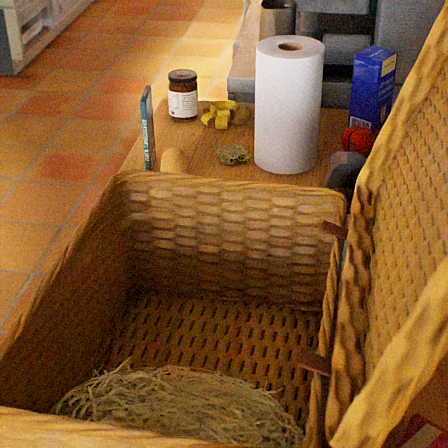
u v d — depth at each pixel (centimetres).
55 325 84.7
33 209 295.4
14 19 391.3
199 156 149.0
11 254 269.8
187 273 108.8
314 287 105.7
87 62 427.4
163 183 101.6
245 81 173.0
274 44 136.1
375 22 185.6
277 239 103.1
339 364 68.6
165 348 101.3
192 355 100.4
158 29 473.8
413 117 88.9
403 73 166.4
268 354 100.3
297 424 90.2
